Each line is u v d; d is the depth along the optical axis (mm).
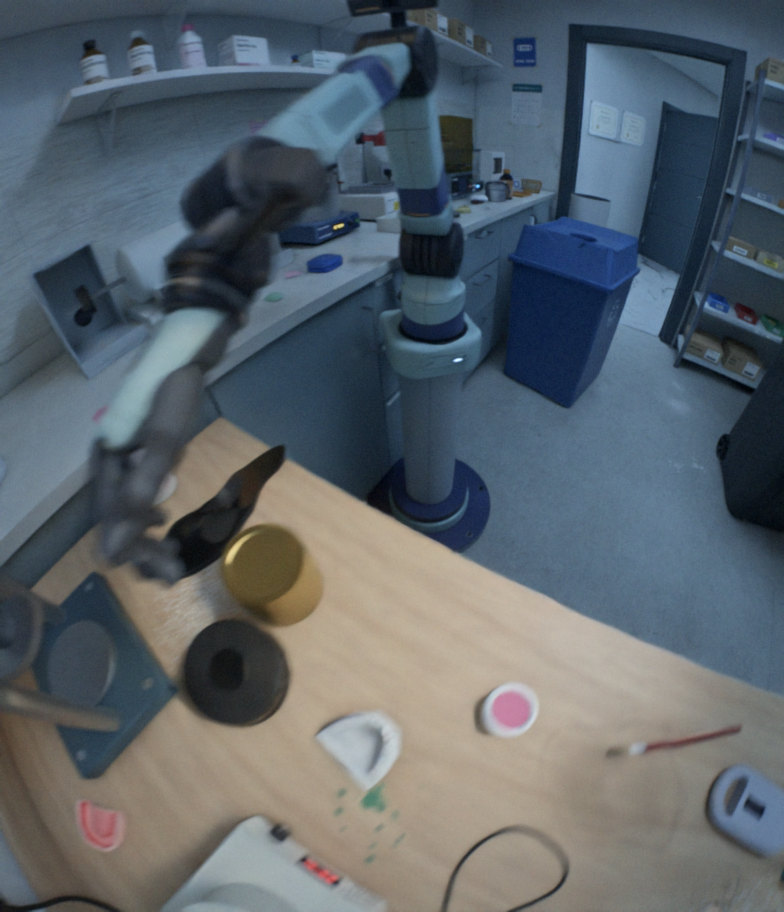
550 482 1419
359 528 441
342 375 923
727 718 211
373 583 388
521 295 1560
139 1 348
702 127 2164
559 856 162
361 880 164
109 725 220
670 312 2040
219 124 807
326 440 972
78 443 445
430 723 275
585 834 173
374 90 259
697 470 1370
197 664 292
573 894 130
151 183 747
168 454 153
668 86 2220
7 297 548
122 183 678
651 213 3385
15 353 616
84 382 583
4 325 566
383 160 1474
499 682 297
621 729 240
